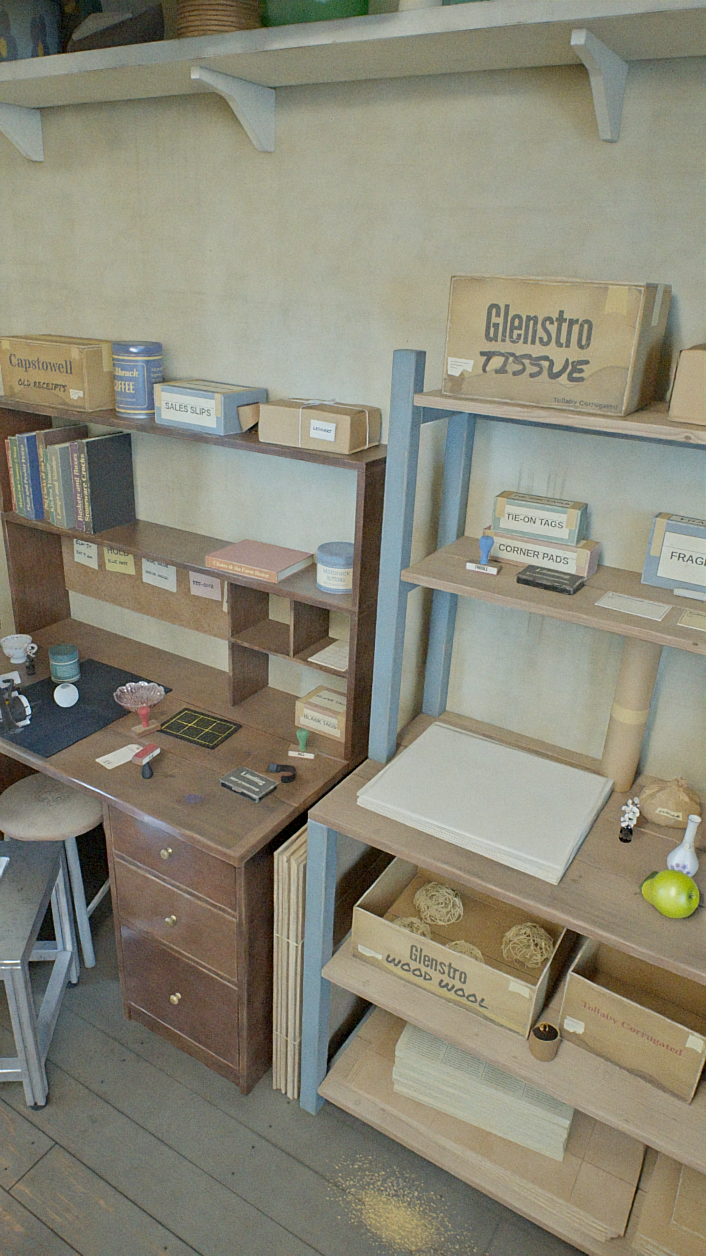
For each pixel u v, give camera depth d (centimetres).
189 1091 197.8
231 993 186.0
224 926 178.9
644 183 141.6
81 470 213.5
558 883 144.2
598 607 145.3
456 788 164.2
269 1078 202.0
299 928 175.5
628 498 160.8
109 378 208.9
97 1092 196.4
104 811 188.8
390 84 158.6
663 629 137.4
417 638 197.8
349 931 187.5
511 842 149.3
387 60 142.8
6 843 206.4
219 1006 190.3
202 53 146.1
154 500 229.2
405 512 154.3
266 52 141.0
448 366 141.8
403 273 169.9
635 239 145.2
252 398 190.1
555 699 183.6
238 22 149.6
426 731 184.1
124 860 191.1
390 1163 183.7
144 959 200.9
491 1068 177.7
